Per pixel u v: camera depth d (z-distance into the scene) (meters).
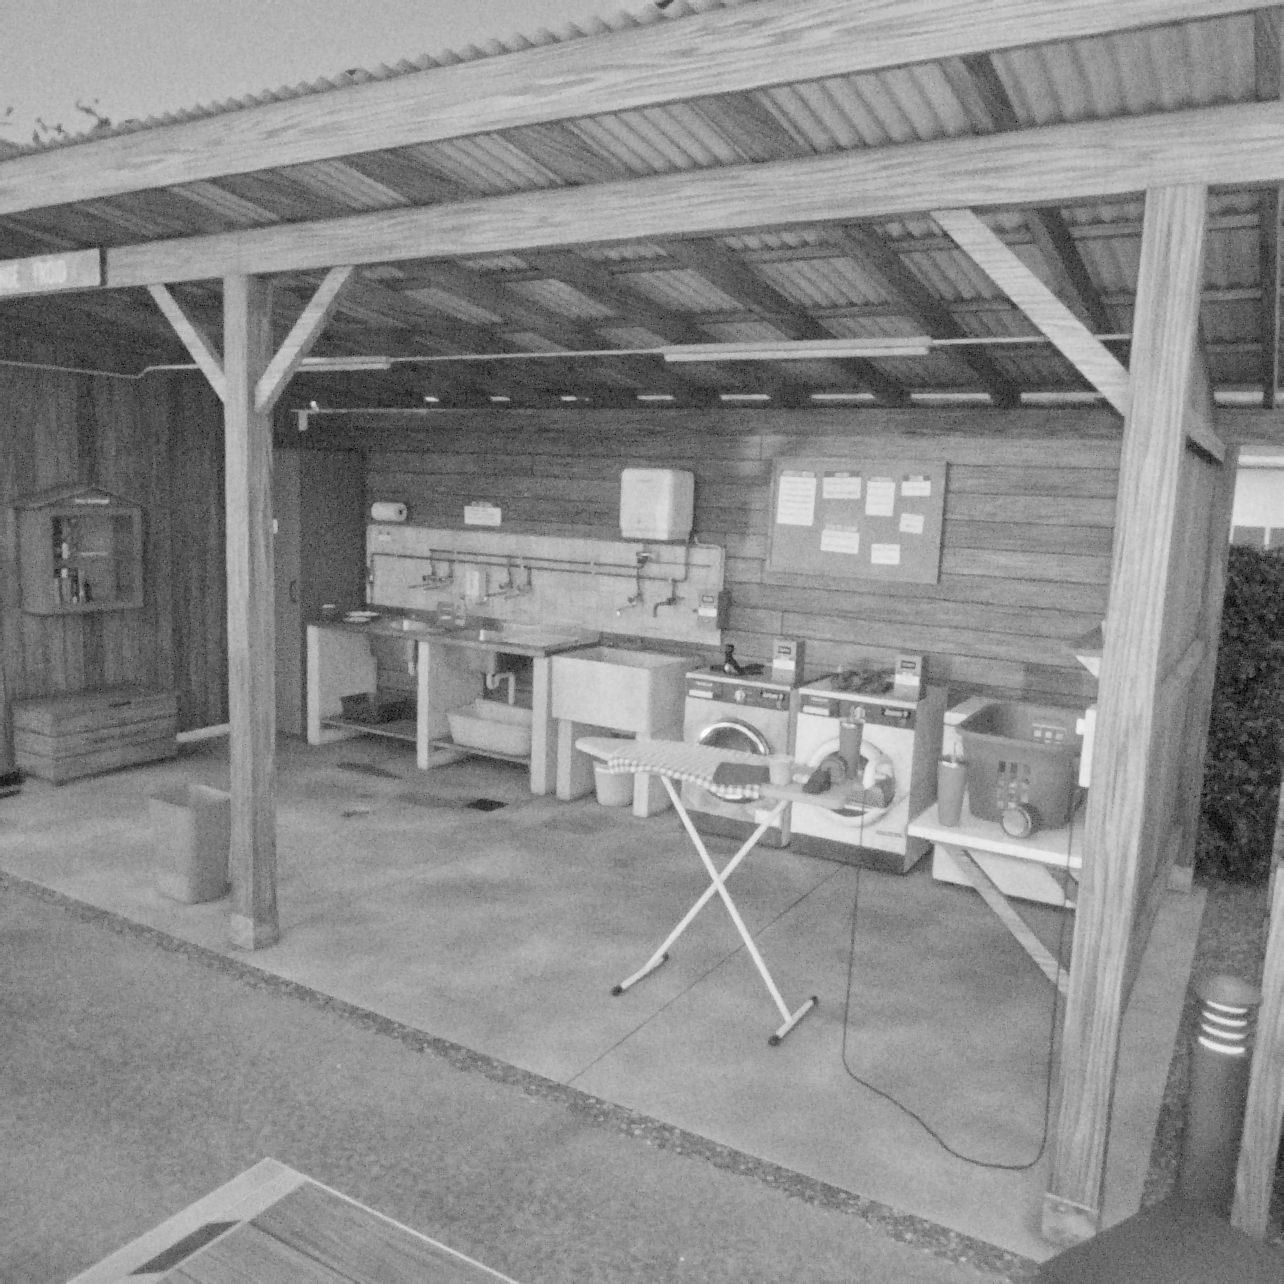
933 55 2.191
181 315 4.067
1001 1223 2.761
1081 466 5.241
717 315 4.850
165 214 3.884
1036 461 5.344
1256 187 2.320
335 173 3.669
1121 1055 3.635
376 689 7.775
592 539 6.703
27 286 4.487
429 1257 2.567
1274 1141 2.635
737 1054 3.548
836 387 6.069
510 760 7.183
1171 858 4.670
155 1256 2.526
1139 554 2.440
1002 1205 2.832
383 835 5.575
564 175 3.067
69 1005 3.690
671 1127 3.134
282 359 3.816
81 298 5.427
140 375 6.772
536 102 2.684
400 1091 3.261
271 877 4.212
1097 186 2.425
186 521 7.193
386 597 7.639
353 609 7.695
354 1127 3.069
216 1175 2.831
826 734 5.394
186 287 5.412
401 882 4.938
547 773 6.412
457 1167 2.910
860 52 2.266
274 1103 3.169
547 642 6.459
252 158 3.209
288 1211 2.706
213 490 7.348
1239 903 5.104
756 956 3.778
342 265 3.619
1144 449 2.413
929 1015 3.868
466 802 6.206
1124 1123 3.232
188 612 7.281
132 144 3.480
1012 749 3.112
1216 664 5.410
